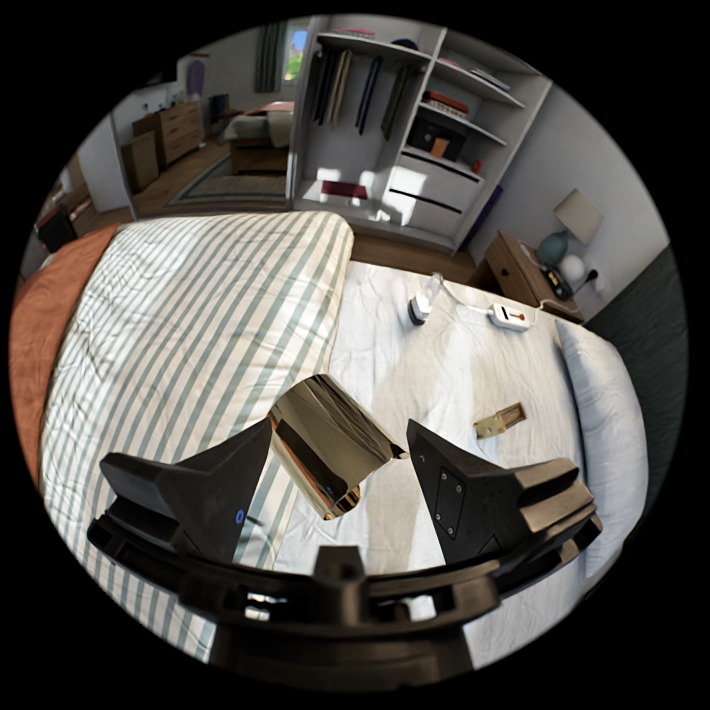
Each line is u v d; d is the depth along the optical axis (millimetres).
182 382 223
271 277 296
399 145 969
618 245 475
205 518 56
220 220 344
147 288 274
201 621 83
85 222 1132
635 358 415
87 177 799
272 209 1244
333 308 323
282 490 174
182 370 230
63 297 209
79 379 184
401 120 925
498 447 333
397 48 426
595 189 503
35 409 123
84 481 132
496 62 434
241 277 295
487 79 506
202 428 203
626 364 456
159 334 246
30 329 158
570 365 423
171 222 336
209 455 74
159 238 311
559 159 647
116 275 266
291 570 204
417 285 466
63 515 92
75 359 192
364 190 1398
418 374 368
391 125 932
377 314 407
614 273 528
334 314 320
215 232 324
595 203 534
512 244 806
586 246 658
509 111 664
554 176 731
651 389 331
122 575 94
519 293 758
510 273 803
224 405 219
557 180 721
